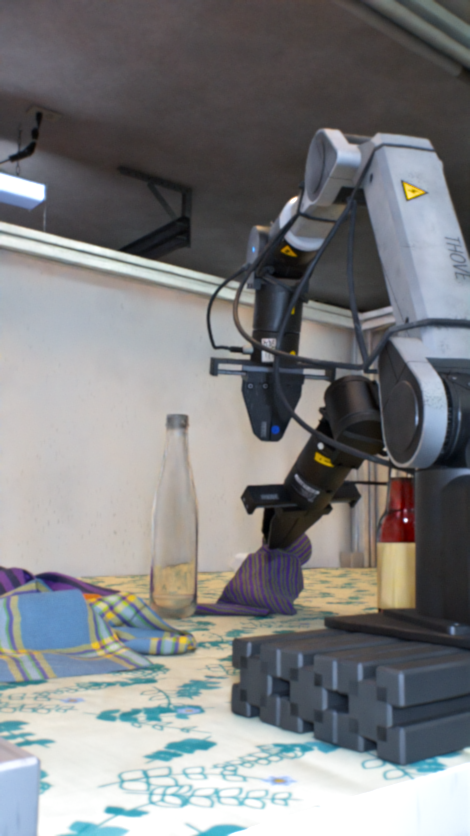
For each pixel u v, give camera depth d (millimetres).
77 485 1466
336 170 634
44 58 2493
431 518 473
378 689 356
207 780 323
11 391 1395
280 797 304
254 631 762
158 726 407
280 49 2429
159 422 1595
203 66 2525
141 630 642
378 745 353
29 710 437
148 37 2377
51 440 1447
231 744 376
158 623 652
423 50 2269
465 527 440
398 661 382
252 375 928
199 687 503
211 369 934
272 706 409
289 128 2917
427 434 460
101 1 2215
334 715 376
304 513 916
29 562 1393
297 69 2535
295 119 2851
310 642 428
